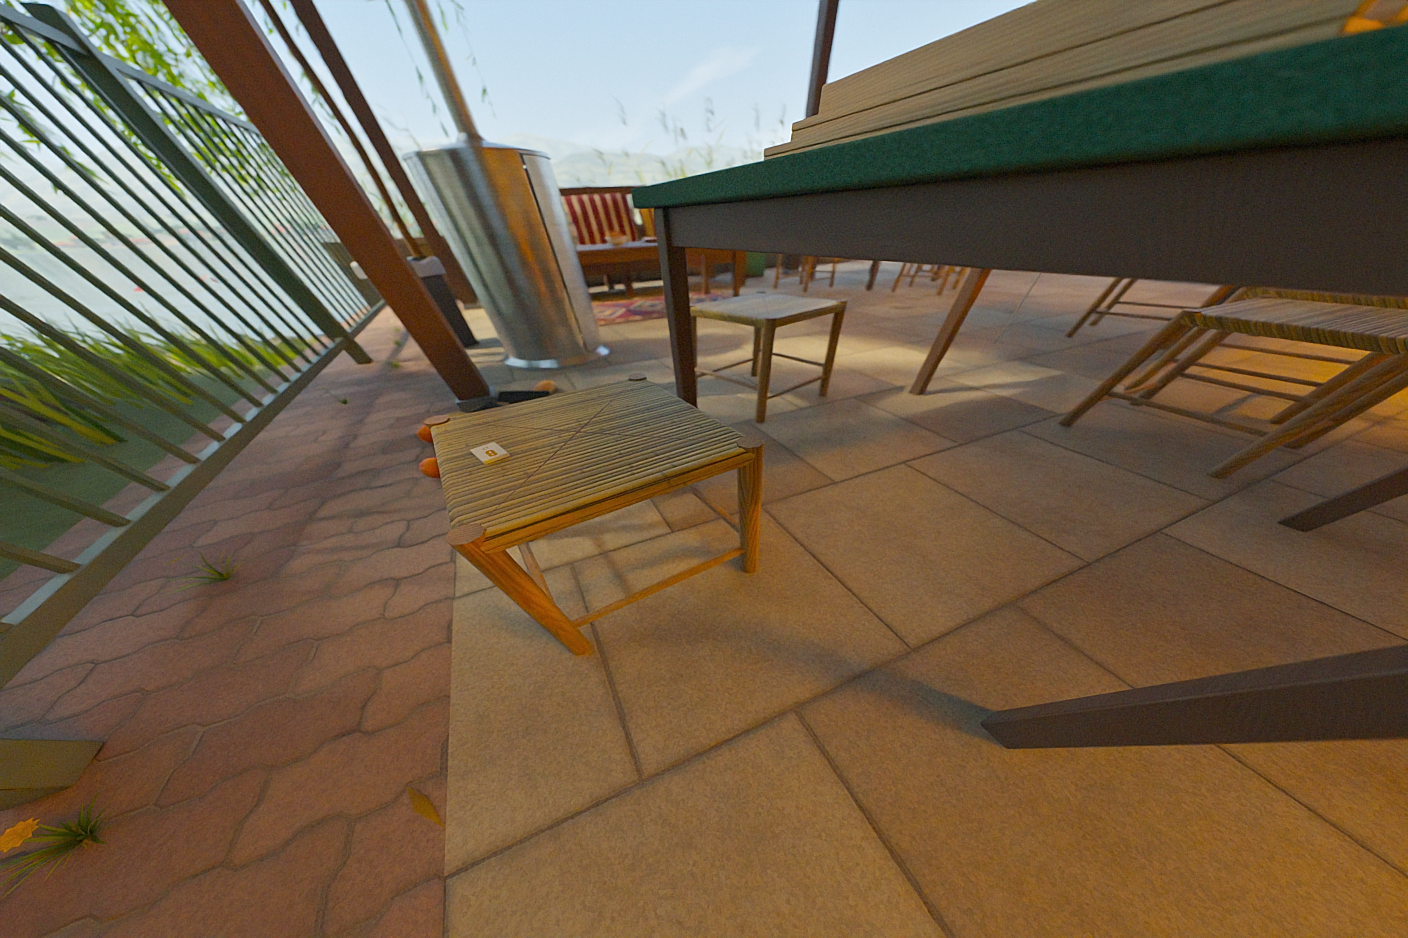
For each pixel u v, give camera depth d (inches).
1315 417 25.70
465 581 25.28
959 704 17.77
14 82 30.02
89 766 17.23
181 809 15.77
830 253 12.86
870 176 9.44
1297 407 35.82
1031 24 8.84
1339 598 21.43
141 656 21.72
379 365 67.40
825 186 10.66
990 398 45.12
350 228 32.38
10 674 16.68
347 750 17.30
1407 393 41.52
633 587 24.26
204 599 24.99
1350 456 32.46
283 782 16.39
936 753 16.23
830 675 19.14
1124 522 27.13
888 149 8.81
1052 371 51.26
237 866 14.26
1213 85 5.07
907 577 23.96
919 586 23.36
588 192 108.47
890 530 27.50
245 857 14.46
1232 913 12.30
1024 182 7.93
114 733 18.35
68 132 32.45
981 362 55.32
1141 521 27.14
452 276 101.74
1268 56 4.69
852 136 11.42
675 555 26.39
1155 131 5.61
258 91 25.77
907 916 12.54
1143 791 14.90
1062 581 23.20
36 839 14.60
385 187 85.98
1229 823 14.04
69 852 14.42
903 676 18.94
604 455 15.12
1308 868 13.03
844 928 12.39
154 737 18.12
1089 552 24.99
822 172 10.50
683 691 18.80
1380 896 12.45
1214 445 34.77
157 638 22.67
